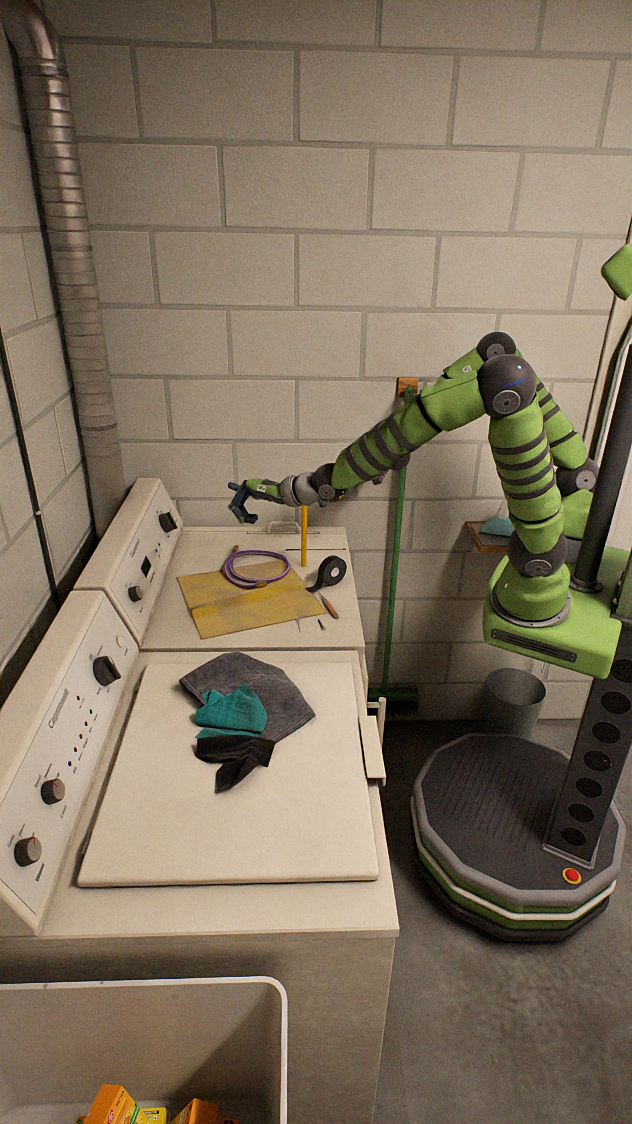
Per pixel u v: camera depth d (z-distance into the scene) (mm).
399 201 1717
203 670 1349
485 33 1551
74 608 1354
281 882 994
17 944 918
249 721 1243
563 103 1625
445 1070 1553
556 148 1674
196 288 1803
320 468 1237
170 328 1853
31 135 1454
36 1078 1001
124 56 1546
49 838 989
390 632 2344
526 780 2024
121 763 1175
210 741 1202
